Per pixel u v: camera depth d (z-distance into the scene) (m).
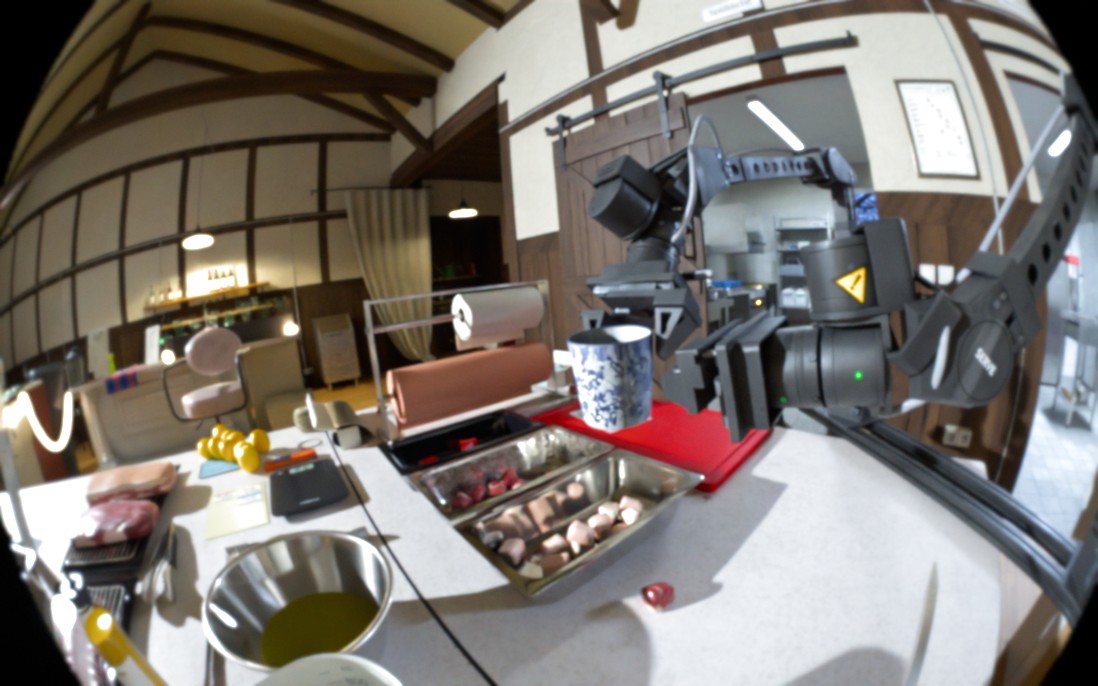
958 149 0.761
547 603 0.393
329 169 4.539
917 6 0.566
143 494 0.445
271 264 4.206
